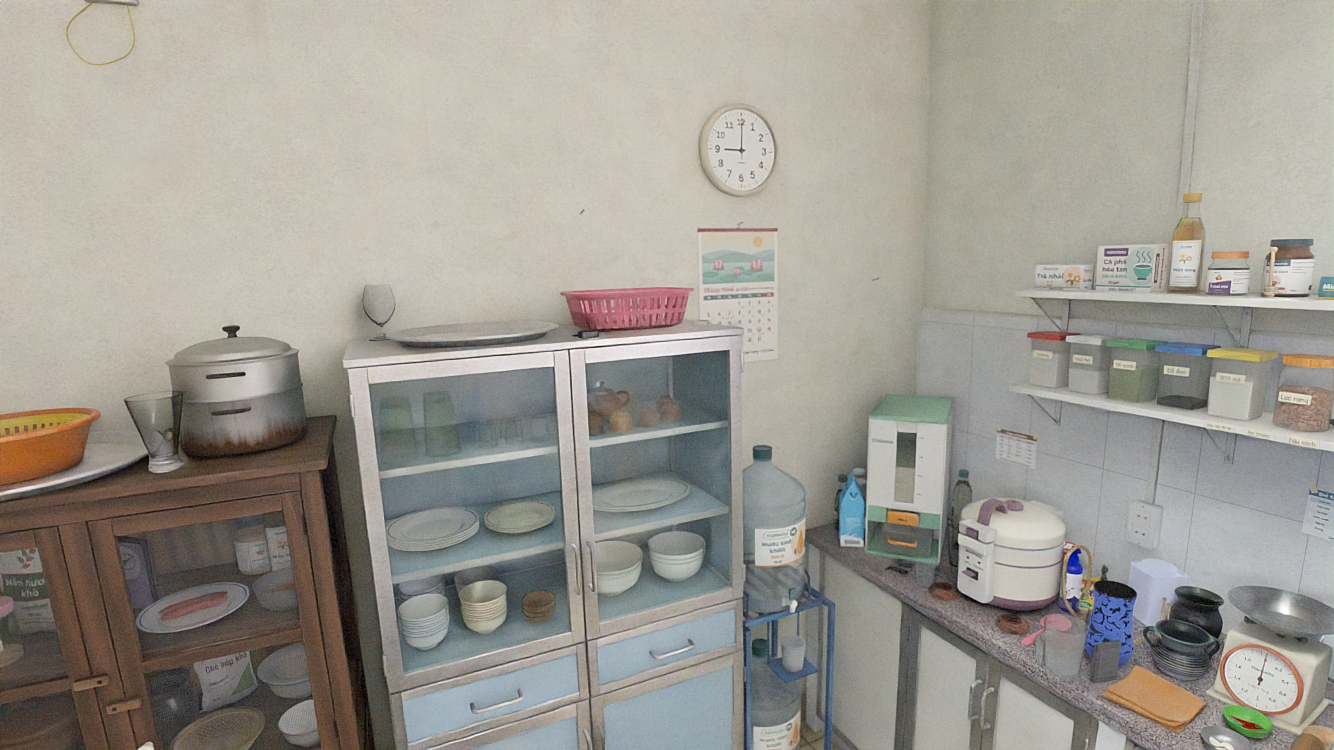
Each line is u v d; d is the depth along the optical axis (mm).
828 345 2334
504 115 1740
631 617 1624
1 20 1273
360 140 1600
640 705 1683
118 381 1457
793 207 2182
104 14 1346
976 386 2292
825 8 2122
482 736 1498
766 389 2245
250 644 1253
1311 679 1268
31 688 1104
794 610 1949
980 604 1836
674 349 1564
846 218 2285
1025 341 2097
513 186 1778
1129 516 1807
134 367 1467
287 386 1342
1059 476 2032
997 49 2086
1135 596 1474
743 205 2098
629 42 1857
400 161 1647
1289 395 1340
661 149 1948
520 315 1840
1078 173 1890
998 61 2088
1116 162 1788
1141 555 1819
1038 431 2086
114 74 1370
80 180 1373
